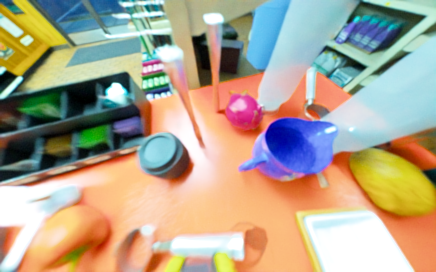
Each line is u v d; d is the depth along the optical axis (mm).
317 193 238
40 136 283
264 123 334
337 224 192
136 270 186
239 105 267
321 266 162
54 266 167
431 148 1102
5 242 220
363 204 224
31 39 2331
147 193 255
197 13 305
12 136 261
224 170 271
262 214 225
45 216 242
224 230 215
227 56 499
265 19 1410
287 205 230
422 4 778
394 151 274
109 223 230
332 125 180
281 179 196
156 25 940
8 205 257
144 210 238
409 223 207
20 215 245
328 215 182
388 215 214
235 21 3107
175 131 336
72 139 291
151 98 695
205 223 222
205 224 221
